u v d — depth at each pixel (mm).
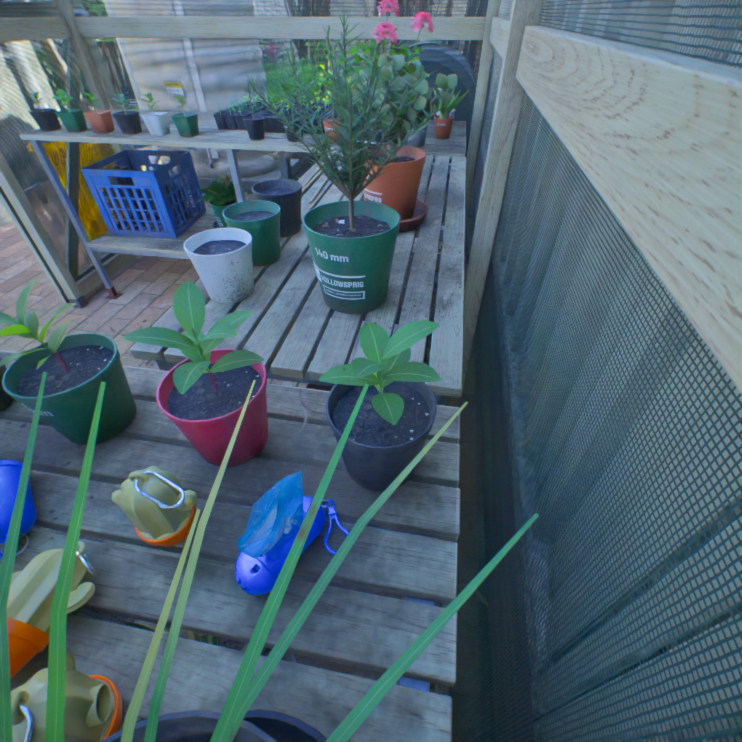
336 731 83
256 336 586
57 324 1887
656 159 187
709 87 153
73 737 221
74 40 1805
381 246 550
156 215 2078
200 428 353
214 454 393
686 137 165
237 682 78
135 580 335
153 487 313
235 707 78
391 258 593
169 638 112
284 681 285
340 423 360
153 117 1477
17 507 83
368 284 587
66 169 1927
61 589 79
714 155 146
